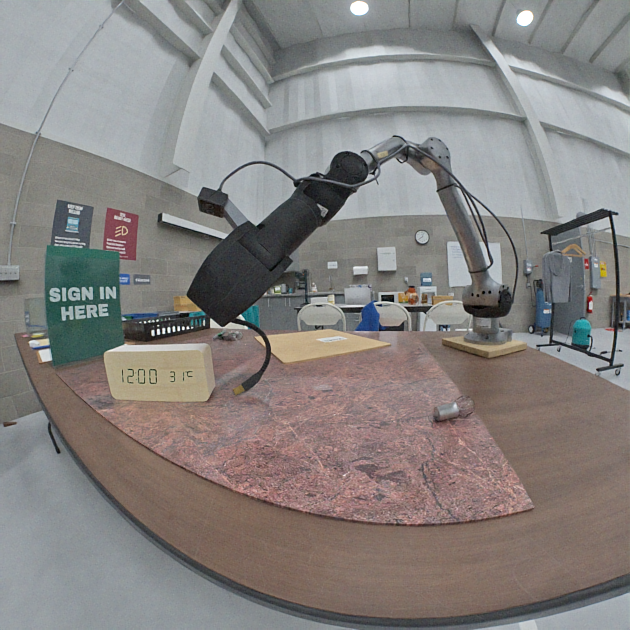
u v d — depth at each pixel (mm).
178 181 2680
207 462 144
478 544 59
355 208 4593
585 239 2837
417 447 158
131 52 1086
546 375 238
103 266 432
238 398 267
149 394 234
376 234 4378
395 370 354
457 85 3405
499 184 3587
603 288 2726
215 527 87
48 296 287
